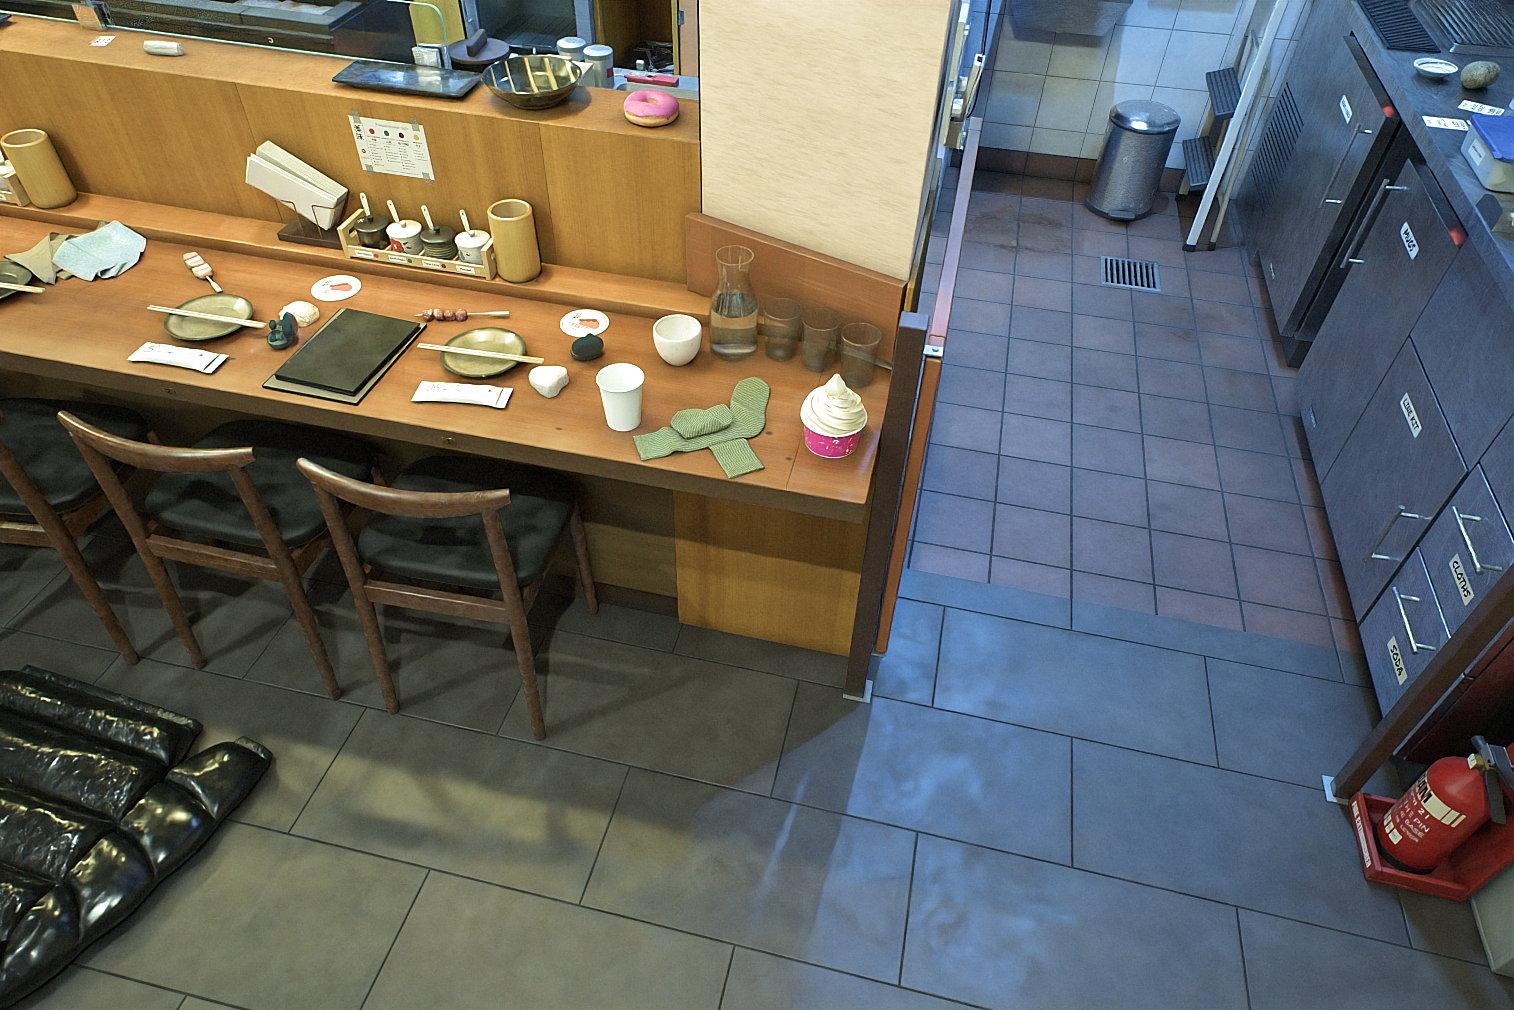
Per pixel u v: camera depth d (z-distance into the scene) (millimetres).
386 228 2007
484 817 1969
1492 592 1634
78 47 2015
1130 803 2022
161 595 2056
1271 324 3304
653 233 1923
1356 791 2014
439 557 1879
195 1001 1717
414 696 2171
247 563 1928
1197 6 3527
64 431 2116
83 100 2030
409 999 1724
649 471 1641
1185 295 3425
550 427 1697
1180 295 3425
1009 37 3732
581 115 1848
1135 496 2685
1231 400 3001
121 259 2044
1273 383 3067
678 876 1889
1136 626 2357
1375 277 2479
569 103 1886
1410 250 2320
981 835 1963
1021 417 2922
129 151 2089
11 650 2241
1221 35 3570
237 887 1860
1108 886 1895
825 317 1822
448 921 1820
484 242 1963
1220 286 3472
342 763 2050
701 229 1856
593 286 1972
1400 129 2611
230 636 2280
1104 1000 1747
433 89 1889
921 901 1865
